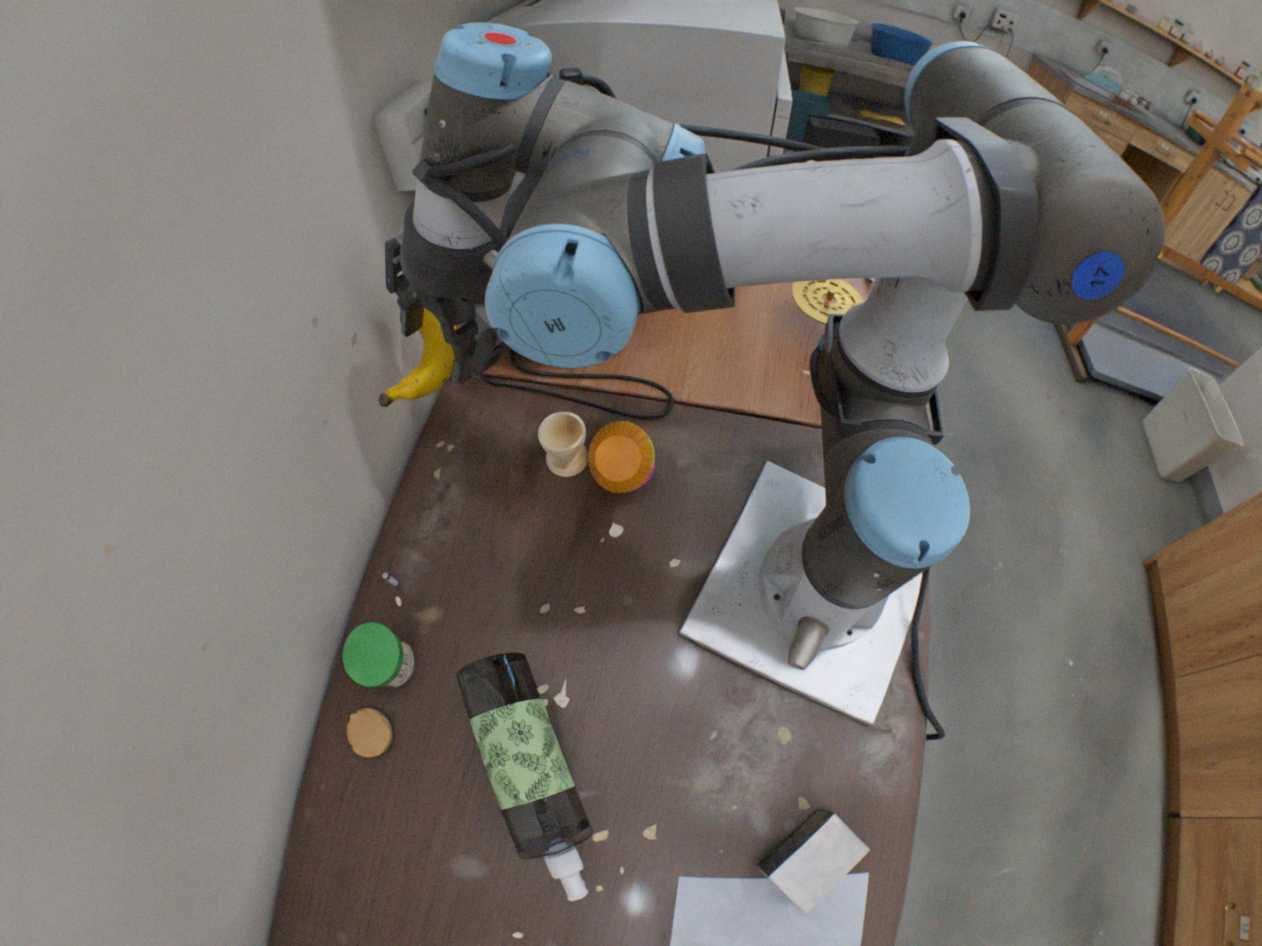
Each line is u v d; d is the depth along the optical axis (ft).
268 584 1.174
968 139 0.454
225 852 0.916
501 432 1.918
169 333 0.754
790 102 1.479
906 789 1.271
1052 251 0.435
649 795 1.314
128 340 0.658
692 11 1.441
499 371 2.064
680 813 1.285
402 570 1.655
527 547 1.697
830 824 1.126
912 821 1.218
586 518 1.746
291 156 0.939
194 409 0.861
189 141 0.650
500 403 1.984
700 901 1.145
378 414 1.633
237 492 1.032
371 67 1.078
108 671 0.652
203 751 0.901
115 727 0.652
